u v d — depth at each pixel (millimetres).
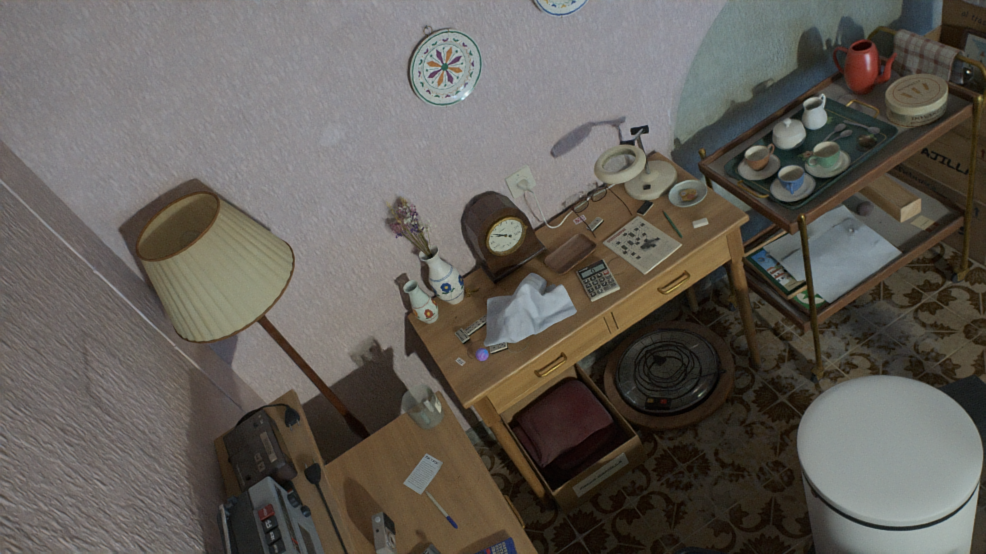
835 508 1640
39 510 1020
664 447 2615
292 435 1685
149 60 1730
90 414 1308
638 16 2198
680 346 2791
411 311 2443
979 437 1596
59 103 1702
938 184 2563
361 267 2272
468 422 2845
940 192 2580
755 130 2386
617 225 2328
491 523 1808
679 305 2965
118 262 1918
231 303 1761
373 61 1946
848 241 2492
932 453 1599
